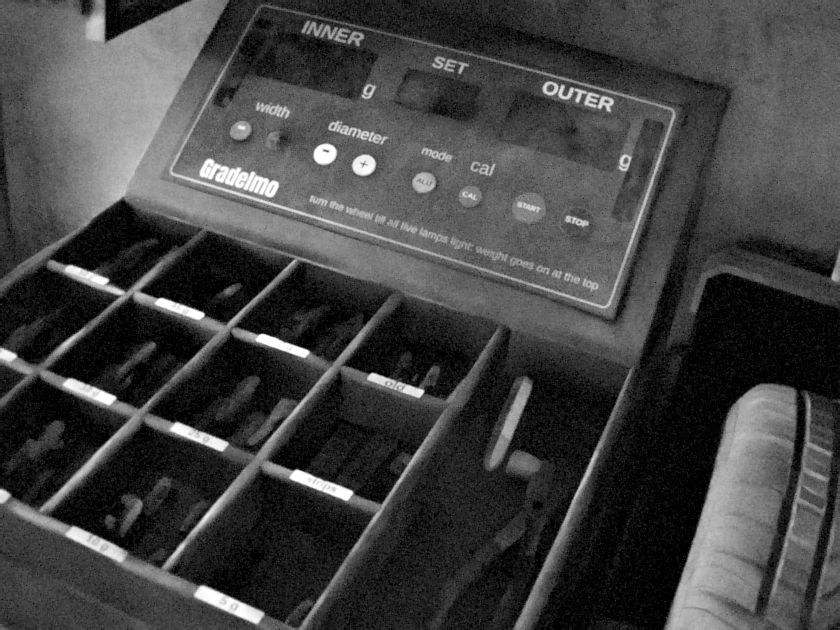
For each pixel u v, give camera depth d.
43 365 0.806
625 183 0.947
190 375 0.823
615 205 0.941
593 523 0.892
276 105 1.024
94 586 0.678
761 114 1.028
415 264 0.947
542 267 0.928
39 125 1.391
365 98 1.014
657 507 1.253
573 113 0.979
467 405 0.846
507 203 0.954
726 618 0.619
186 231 1.009
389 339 0.944
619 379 0.909
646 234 0.930
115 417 0.782
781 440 0.725
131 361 0.864
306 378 0.865
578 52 1.016
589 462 0.864
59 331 0.919
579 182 0.953
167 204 1.005
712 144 0.979
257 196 0.990
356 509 0.731
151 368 0.881
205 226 0.999
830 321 0.969
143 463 0.787
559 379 0.933
